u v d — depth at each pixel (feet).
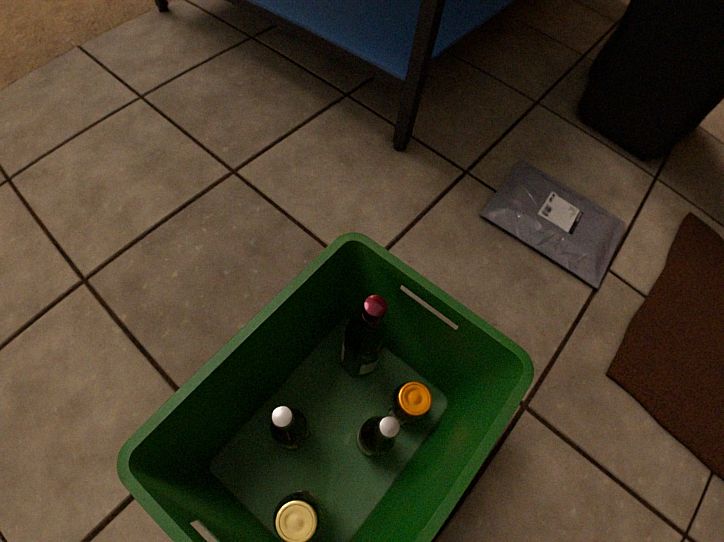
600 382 2.737
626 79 3.440
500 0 3.804
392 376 2.655
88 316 2.707
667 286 3.139
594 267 3.086
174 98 3.831
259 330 1.849
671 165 3.921
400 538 1.586
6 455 2.210
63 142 3.486
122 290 2.823
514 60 4.559
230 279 2.929
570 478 2.412
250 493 2.256
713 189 3.816
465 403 2.280
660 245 3.382
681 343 2.907
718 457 2.466
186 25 4.475
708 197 3.748
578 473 2.429
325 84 4.067
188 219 3.156
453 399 2.522
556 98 4.267
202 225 3.137
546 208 3.311
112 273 2.881
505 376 1.955
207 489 2.011
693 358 2.850
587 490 2.379
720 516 2.278
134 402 2.460
